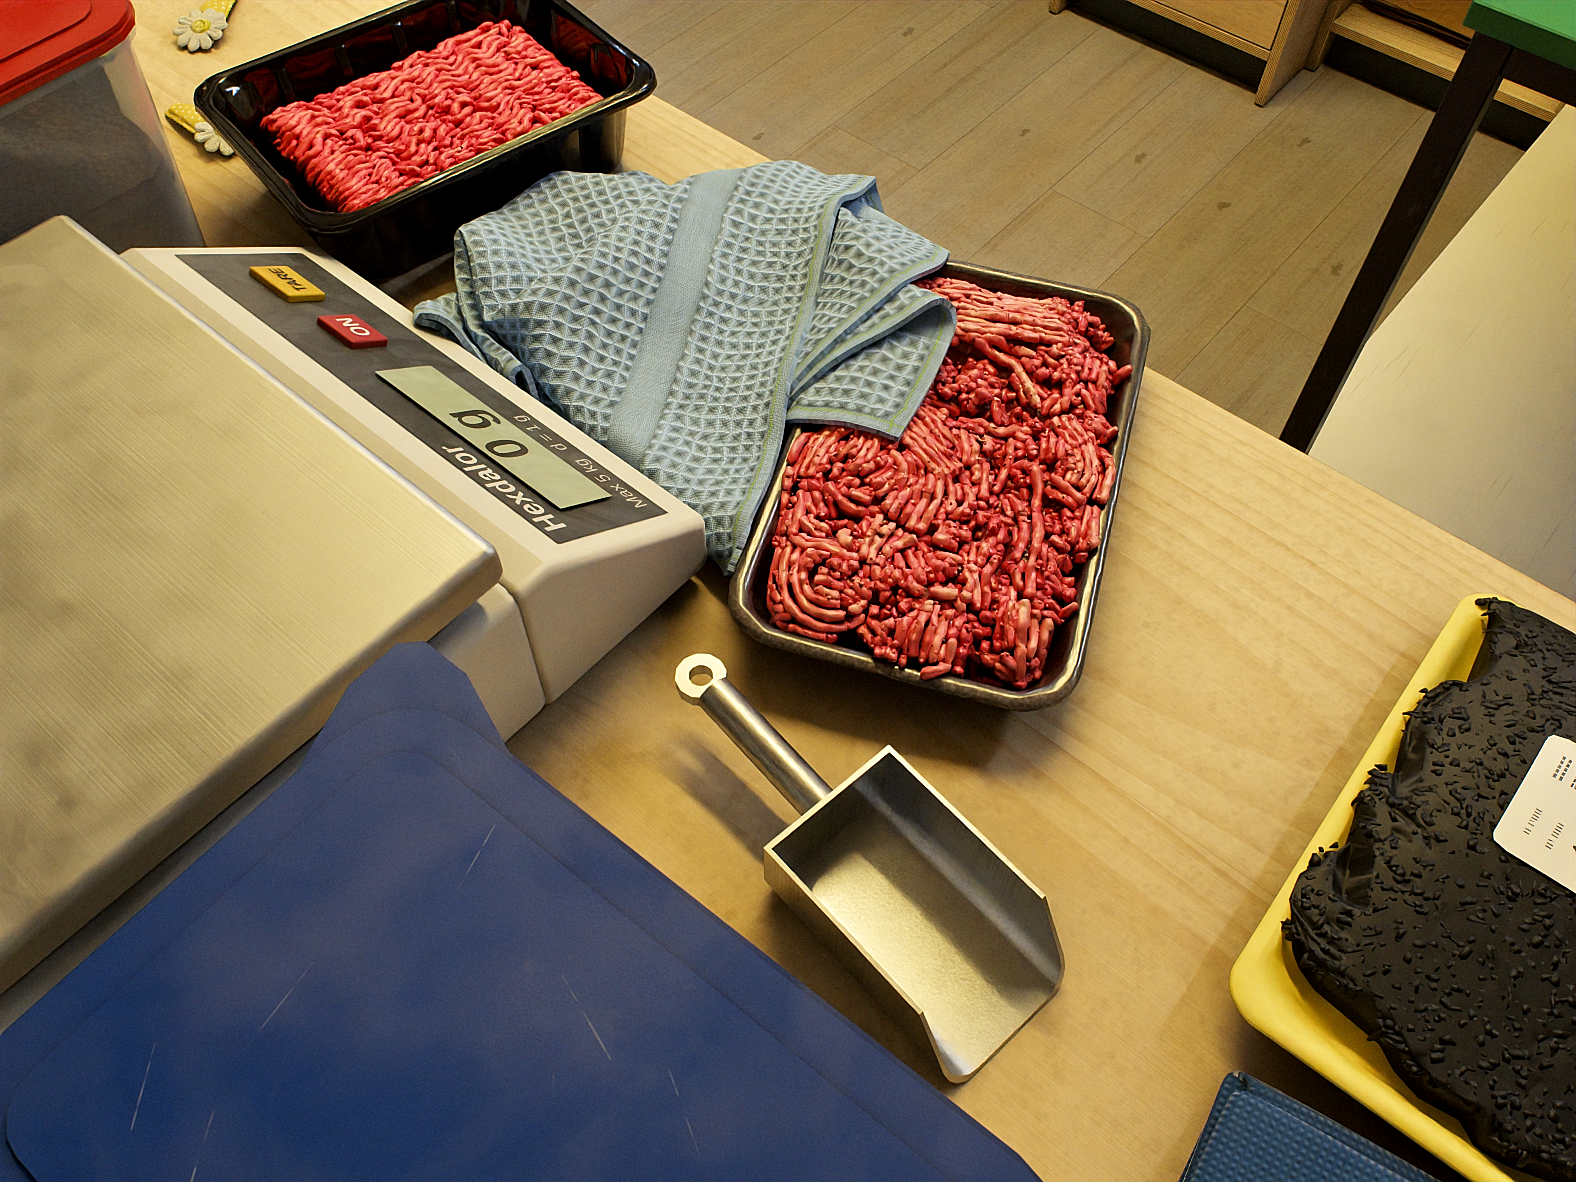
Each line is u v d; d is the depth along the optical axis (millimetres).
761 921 438
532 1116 267
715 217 602
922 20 2331
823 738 478
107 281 455
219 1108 267
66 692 360
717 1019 279
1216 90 2220
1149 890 446
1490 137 2154
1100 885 447
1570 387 1512
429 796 308
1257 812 463
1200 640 505
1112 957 432
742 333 577
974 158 2106
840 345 543
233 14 743
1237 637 506
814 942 434
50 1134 264
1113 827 459
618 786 466
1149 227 2013
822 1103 269
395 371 496
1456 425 1476
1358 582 522
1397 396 1501
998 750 476
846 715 484
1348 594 518
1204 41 2230
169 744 351
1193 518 540
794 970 428
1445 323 1572
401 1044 275
